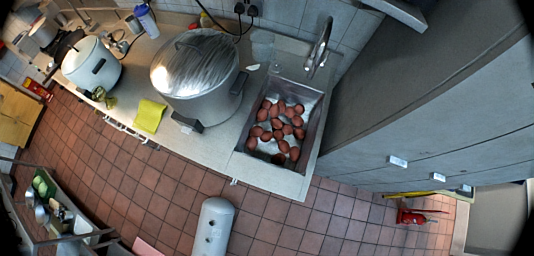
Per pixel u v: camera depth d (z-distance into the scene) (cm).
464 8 15.3
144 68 77.1
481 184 40.4
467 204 118.1
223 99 52.5
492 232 71.6
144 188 130.0
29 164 85.0
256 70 79.2
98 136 142.5
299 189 61.0
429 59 25.0
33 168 113.5
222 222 102.2
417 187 75.1
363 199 138.5
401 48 36.3
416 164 49.4
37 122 133.9
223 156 63.9
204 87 43.8
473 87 16.2
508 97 12.5
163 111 68.8
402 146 42.5
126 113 67.4
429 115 26.9
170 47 46.6
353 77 70.2
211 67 44.9
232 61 47.5
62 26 100.4
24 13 74.7
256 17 73.1
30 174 109.4
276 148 88.6
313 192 139.8
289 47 81.6
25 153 117.3
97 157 134.3
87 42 51.0
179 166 140.6
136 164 137.1
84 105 154.2
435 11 23.2
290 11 64.5
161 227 119.2
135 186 129.6
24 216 85.7
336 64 80.0
